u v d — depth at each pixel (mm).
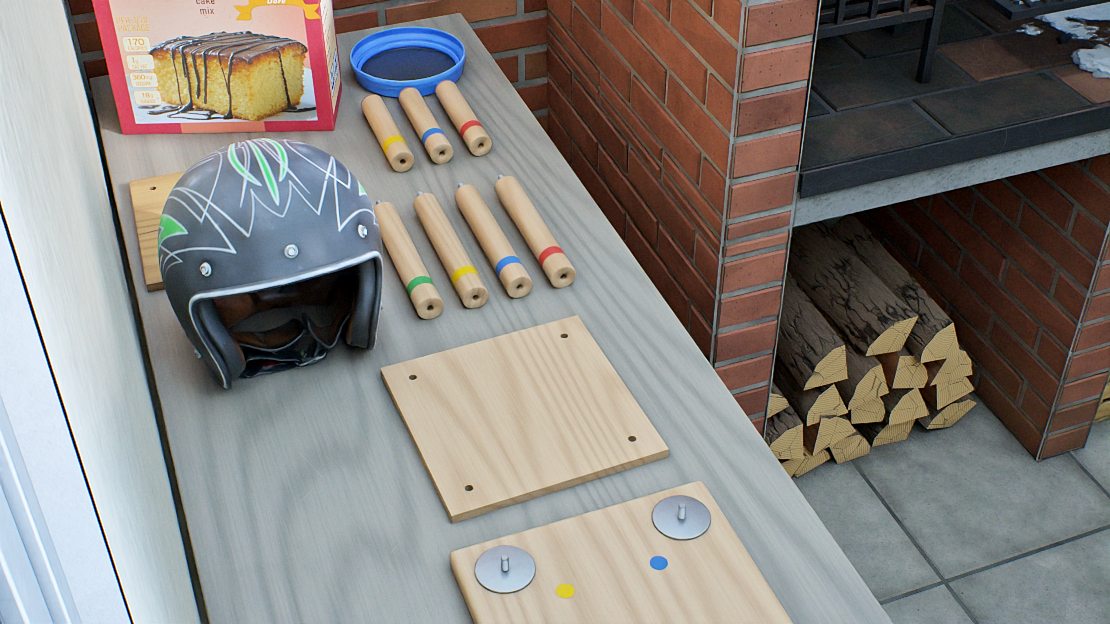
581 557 1340
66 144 874
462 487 1428
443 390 1546
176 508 1508
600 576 1321
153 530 801
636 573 1324
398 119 2032
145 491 820
